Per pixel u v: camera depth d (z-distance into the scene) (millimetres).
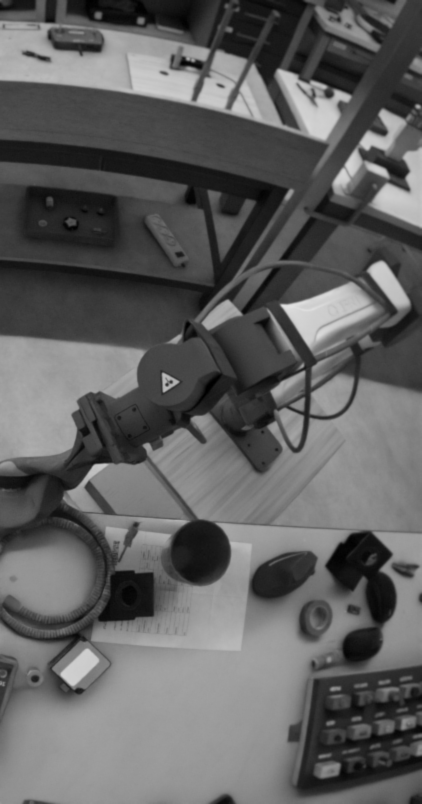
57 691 679
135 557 726
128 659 689
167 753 649
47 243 1689
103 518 742
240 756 642
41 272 1883
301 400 839
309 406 459
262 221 1279
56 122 1048
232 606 704
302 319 440
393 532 726
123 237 1699
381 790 602
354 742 602
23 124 1065
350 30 1510
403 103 2235
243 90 1154
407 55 578
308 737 619
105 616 700
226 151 1035
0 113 1035
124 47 1216
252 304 1696
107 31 1247
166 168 1203
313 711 627
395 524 1618
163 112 960
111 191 2002
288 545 726
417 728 598
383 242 1987
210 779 634
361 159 1110
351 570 700
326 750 603
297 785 603
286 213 1229
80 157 1217
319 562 717
